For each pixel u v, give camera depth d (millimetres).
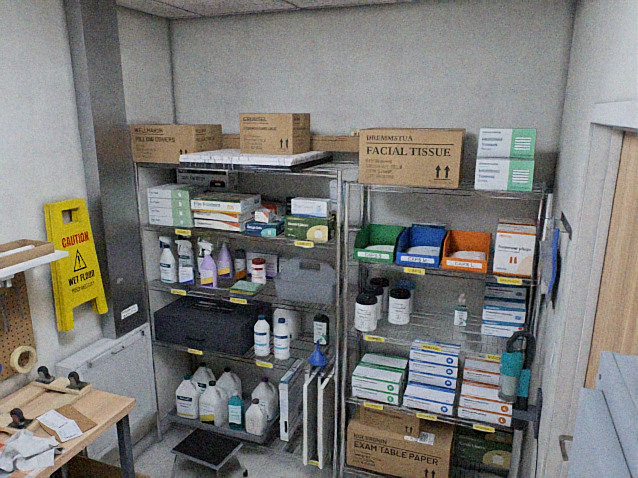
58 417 2054
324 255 3057
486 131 2273
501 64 2474
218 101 3056
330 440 2868
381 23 2622
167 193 2843
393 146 2324
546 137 2482
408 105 2674
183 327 2994
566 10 2327
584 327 1637
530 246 2220
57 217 2314
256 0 2507
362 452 2789
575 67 2105
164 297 3250
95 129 2451
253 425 3076
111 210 2608
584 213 1568
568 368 1698
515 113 2505
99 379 2603
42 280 2357
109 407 2146
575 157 1841
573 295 1637
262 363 2834
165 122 3096
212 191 2963
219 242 3299
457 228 2740
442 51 2553
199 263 3152
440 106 2619
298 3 2576
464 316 2638
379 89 2707
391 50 2637
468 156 2631
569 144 2052
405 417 2696
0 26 2051
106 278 2650
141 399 2940
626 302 1269
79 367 2475
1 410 2092
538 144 2502
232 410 3111
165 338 3064
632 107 1009
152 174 3026
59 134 2370
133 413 2880
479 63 2507
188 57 3055
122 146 2640
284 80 2879
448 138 2239
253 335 3010
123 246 2717
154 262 3121
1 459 1793
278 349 2840
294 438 3323
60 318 2399
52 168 2351
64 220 2444
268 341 2894
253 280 2982
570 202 1856
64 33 2344
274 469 3035
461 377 2905
